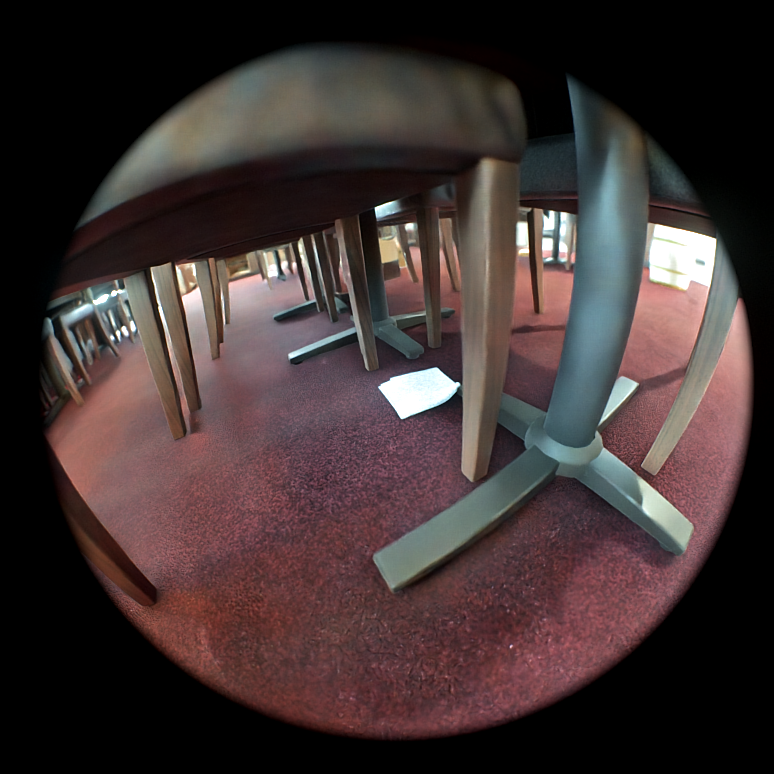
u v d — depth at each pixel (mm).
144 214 98
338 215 410
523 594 222
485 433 312
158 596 216
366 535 313
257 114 88
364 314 604
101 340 1868
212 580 253
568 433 306
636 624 148
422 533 276
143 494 373
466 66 105
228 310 1382
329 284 1010
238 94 76
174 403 482
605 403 273
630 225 165
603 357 240
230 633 197
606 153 142
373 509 346
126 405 704
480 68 110
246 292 2606
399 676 168
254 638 197
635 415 417
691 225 235
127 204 82
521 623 196
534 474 306
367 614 227
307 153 114
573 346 264
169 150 76
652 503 232
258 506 360
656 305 1000
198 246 319
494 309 225
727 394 388
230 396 662
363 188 206
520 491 292
